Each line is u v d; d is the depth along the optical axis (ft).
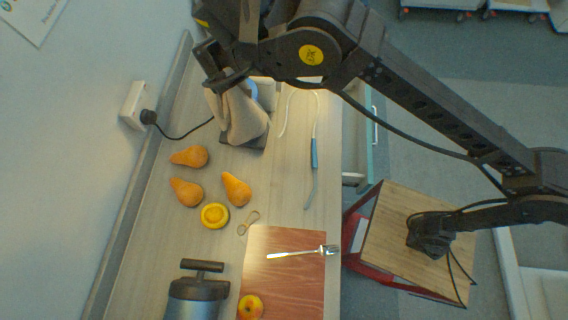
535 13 7.198
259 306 1.913
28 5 1.325
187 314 1.679
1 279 1.323
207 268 1.925
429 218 2.176
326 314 2.034
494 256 4.945
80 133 1.719
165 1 2.575
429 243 2.421
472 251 2.735
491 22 7.468
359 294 4.689
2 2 1.213
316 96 2.866
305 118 2.753
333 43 0.698
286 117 2.758
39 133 1.448
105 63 1.878
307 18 0.696
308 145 2.625
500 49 7.052
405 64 0.865
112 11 1.899
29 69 1.364
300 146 2.620
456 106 0.940
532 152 1.114
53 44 1.481
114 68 1.971
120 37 2.004
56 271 1.635
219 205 2.268
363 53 0.733
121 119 2.100
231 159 2.563
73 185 1.702
